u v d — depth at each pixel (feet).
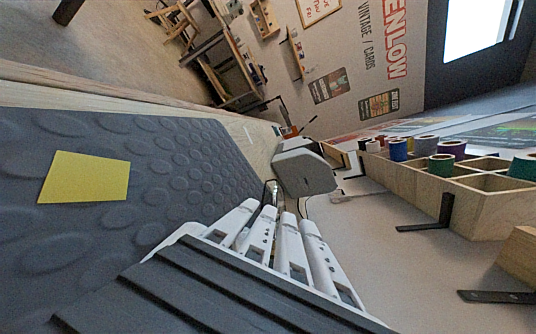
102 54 2.851
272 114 7.776
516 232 0.871
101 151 0.222
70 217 0.170
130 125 0.280
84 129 0.214
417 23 5.142
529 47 5.065
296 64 6.359
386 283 1.207
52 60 2.117
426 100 6.387
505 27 4.986
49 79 0.206
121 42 3.398
